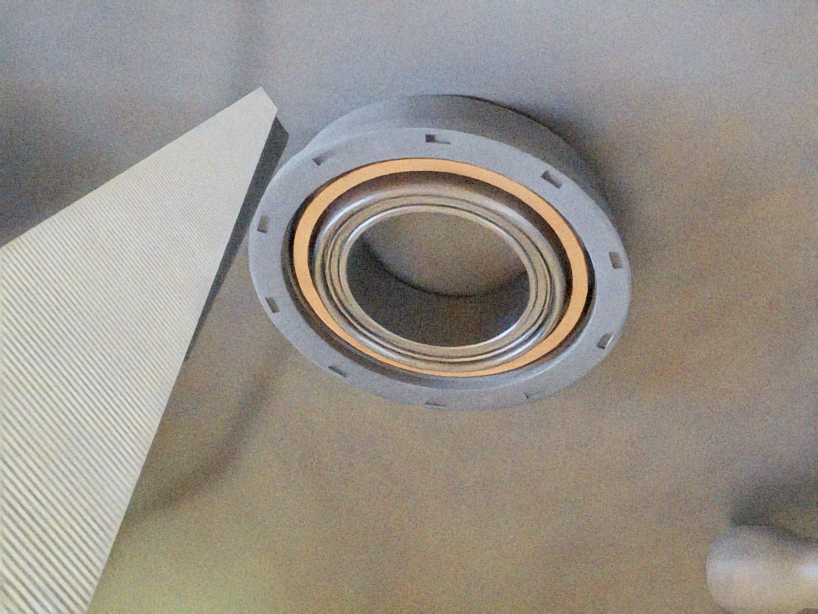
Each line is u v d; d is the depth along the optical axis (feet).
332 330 0.430
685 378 0.447
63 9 0.382
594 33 0.360
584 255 0.397
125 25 0.383
